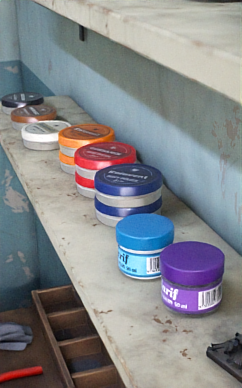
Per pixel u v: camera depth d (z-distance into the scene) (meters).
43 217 0.901
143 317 0.660
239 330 0.634
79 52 1.402
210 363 0.588
